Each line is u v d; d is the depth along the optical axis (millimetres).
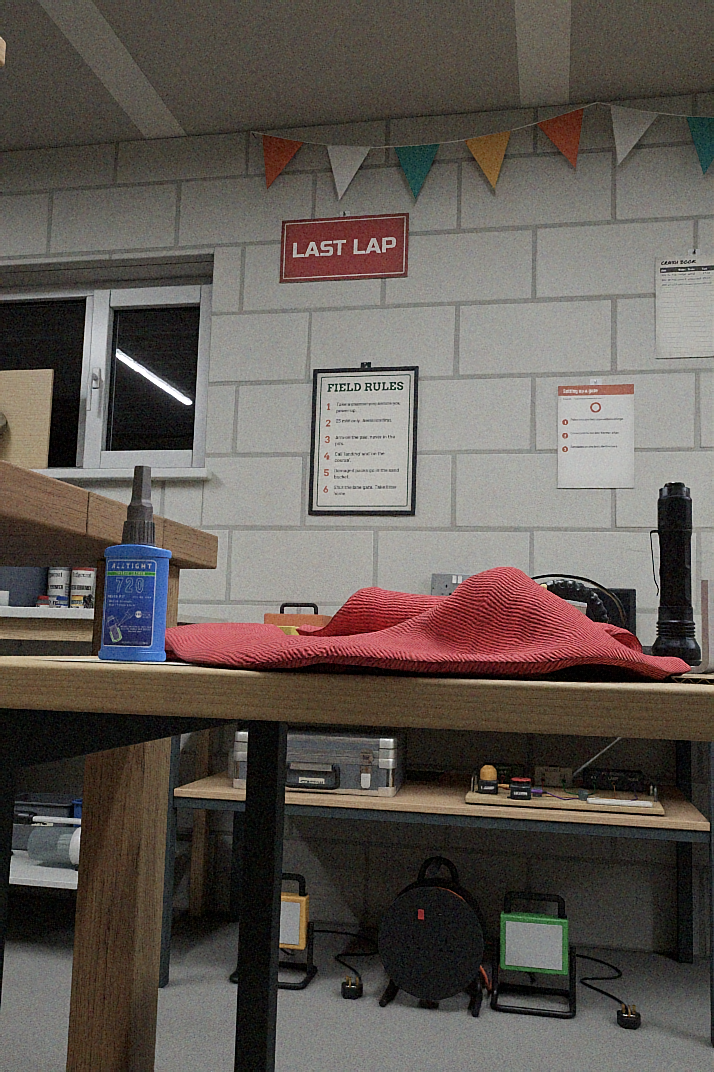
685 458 2656
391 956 2089
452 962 2062
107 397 3235
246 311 2977
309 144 2998
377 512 2805
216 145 3063
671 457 2664
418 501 2796
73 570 2898
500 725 411
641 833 1995
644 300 2731
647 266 2740
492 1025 1997
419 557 2776
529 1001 2142
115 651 524
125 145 3130
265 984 997
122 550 530
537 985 2247
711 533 2620
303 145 3002
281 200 2996
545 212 2820
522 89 2776
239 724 2756
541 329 2782
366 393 2858
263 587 2860
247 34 2566
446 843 2669
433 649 463
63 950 2396
